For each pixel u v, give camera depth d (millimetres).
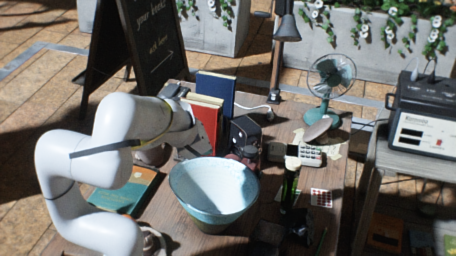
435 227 2401
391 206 2494
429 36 3550
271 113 1938
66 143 937
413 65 3701
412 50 3649
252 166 1553
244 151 1533
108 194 1524
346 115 2008
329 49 3781
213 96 1776
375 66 3767
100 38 2947
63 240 1405
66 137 946
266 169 1709
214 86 1755
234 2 3766
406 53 3669
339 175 1709
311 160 1720
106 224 1063
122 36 3221
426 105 1954
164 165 1689
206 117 1620
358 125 2503
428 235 2342
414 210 2483
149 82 3012
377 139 2149
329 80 1819
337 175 1708
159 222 1483
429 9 3628
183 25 3946
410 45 3635
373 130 2296
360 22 3634
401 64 3717
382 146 2112
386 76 3786
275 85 2032
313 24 3716
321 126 1796
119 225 1061
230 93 1755
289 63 3906
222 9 3813
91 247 1075
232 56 3982
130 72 3598
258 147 1626
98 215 1078
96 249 1074
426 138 2022
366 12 3604
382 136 2169
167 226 1472
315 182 1672
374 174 2031
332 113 1964
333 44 3756
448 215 2469
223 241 1441
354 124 2506
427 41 3566
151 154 1658
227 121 1791
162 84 3148
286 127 1914
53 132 959
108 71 3256
